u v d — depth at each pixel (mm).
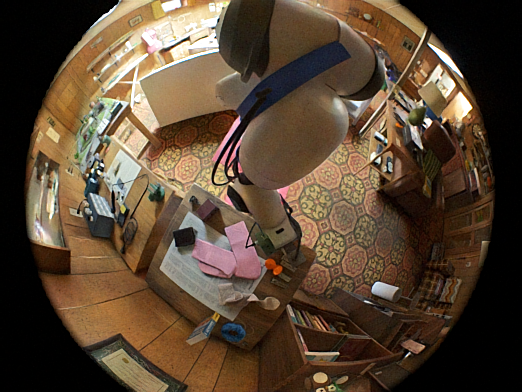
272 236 362
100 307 169
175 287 514
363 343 345
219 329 459
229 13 53
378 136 1203
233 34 70
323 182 1422
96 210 453
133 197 623
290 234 352
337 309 793
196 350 316
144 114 1833
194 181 1451
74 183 500
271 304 494
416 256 1110
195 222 596
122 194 606
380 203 1344
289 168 153
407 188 992
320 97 97
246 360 366
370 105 1799
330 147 122
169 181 1460
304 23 59
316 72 87
